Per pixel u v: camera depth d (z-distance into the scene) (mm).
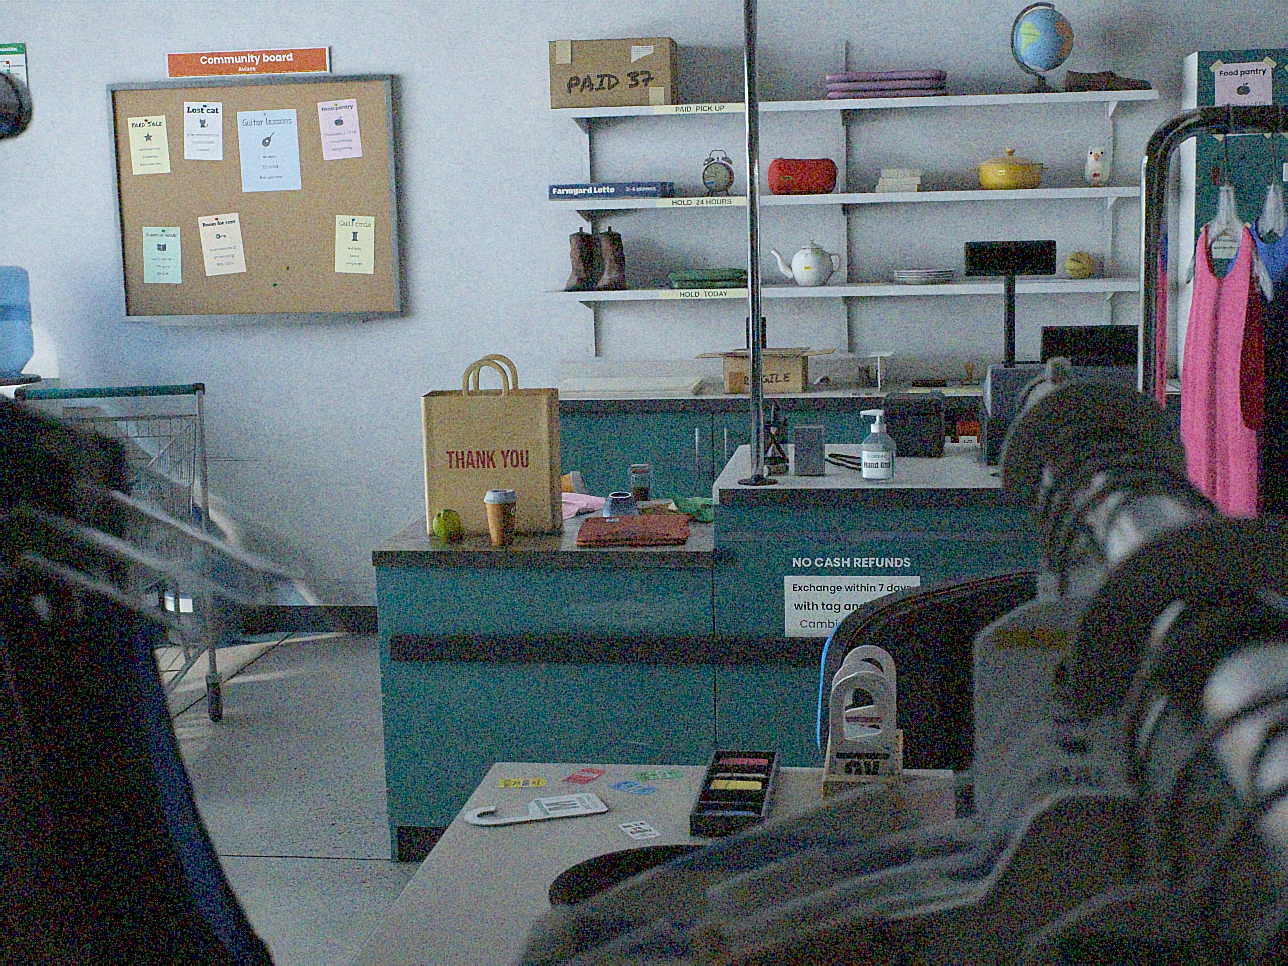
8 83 878
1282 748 287
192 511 5522
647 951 685
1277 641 340
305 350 6667
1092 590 391
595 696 4245
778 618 4158
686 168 6380
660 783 2360
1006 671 690
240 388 6723
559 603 4222
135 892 683
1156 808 533
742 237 6391
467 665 4275
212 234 6630
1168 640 381
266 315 6642
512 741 4289
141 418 5462
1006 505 4049
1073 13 6127
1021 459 677
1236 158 5783
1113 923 401
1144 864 535
